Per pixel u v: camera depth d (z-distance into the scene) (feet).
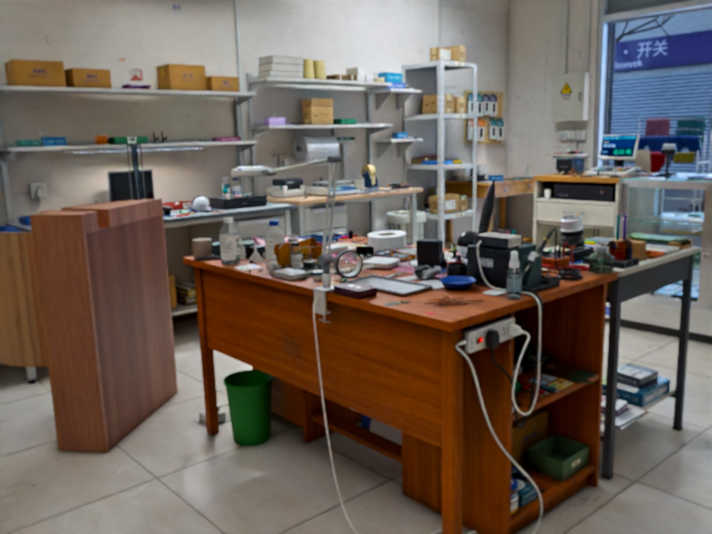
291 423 9.436
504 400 6.187
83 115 13.224
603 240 9.109
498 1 21.153
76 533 6.903
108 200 13.762
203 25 14.663
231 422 8.815
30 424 9.654
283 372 7.583
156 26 13.972
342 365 6.736
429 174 20.043
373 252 8.167
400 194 16.775
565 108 20.221
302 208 14.788
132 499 7.534
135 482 7.911
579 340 7.374
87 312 8.320
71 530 6.960
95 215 8.377
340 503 7.329
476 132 18.973
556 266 6.672
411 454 7.268
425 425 5.951
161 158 14.406
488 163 21.837
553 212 14.369
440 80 17.748
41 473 8.194
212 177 15.271
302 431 9.165
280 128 15.735
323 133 17.216
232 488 7.712
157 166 14.369
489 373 6.274
